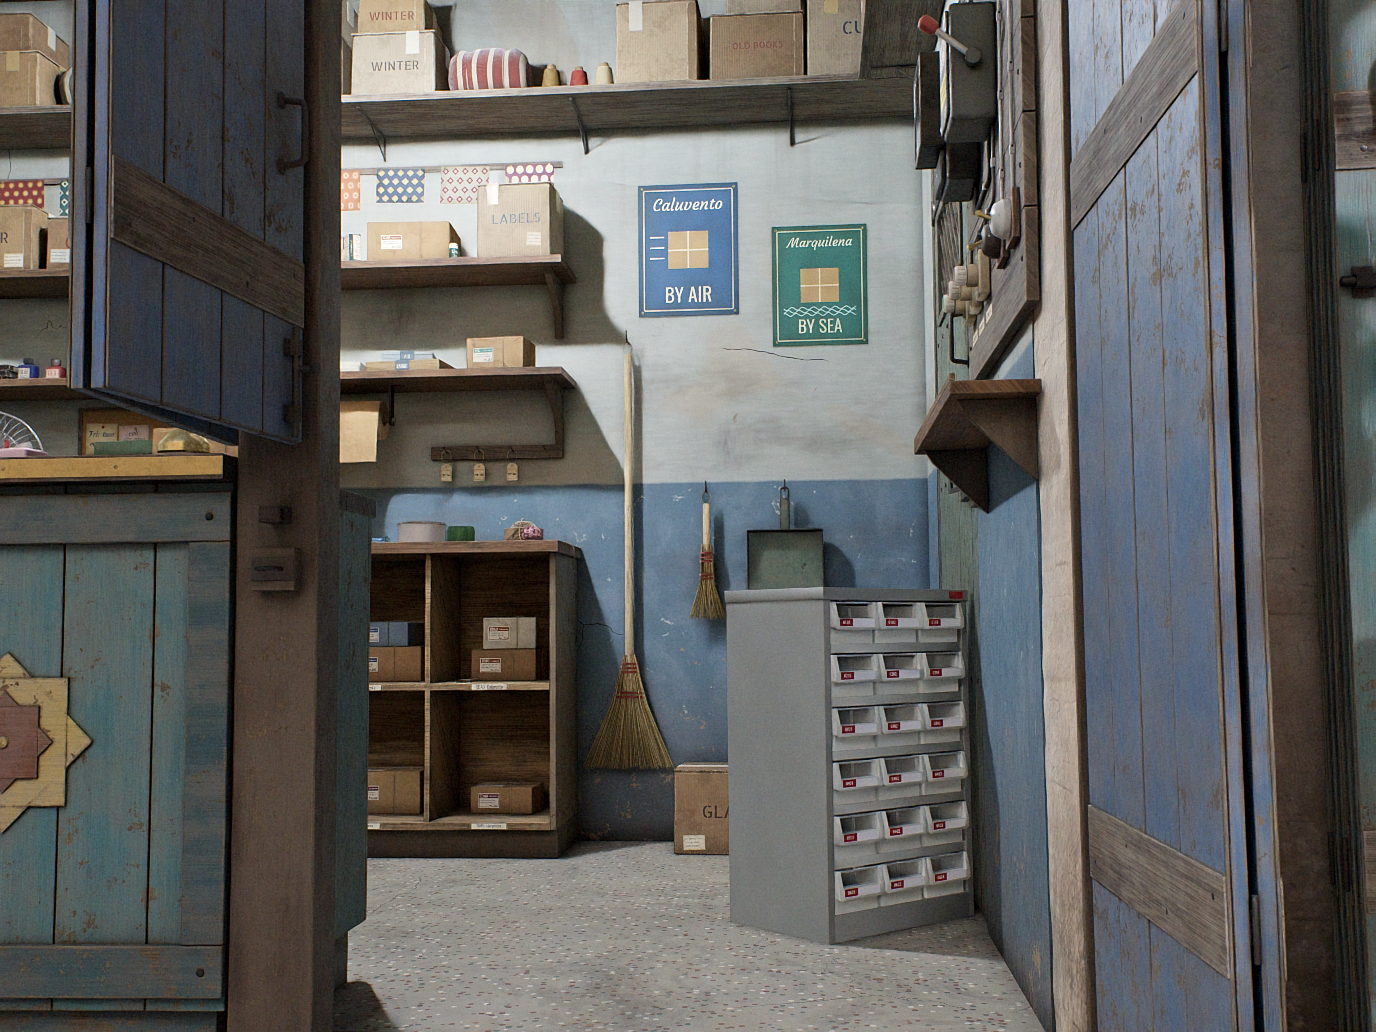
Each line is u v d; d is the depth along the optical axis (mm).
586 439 4185
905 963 2571
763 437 4136
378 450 4241
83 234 1494
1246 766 1304
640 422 4173
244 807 1933
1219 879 1284
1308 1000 1812
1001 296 2321
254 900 1922
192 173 1657
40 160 4404
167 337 1594
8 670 1973
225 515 1950
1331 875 1648
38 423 4345
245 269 1774
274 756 1934
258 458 1966
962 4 2359
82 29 1510
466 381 4059
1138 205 1535
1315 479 1693
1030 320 2162
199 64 1681
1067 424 1894
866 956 2627
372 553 3829
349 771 2431
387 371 3993
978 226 2619
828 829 2743
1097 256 1721
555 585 3808
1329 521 1644
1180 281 1383
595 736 4120
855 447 4109
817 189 4173
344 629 2415
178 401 1614
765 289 4167
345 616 2421
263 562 1929
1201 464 1323
